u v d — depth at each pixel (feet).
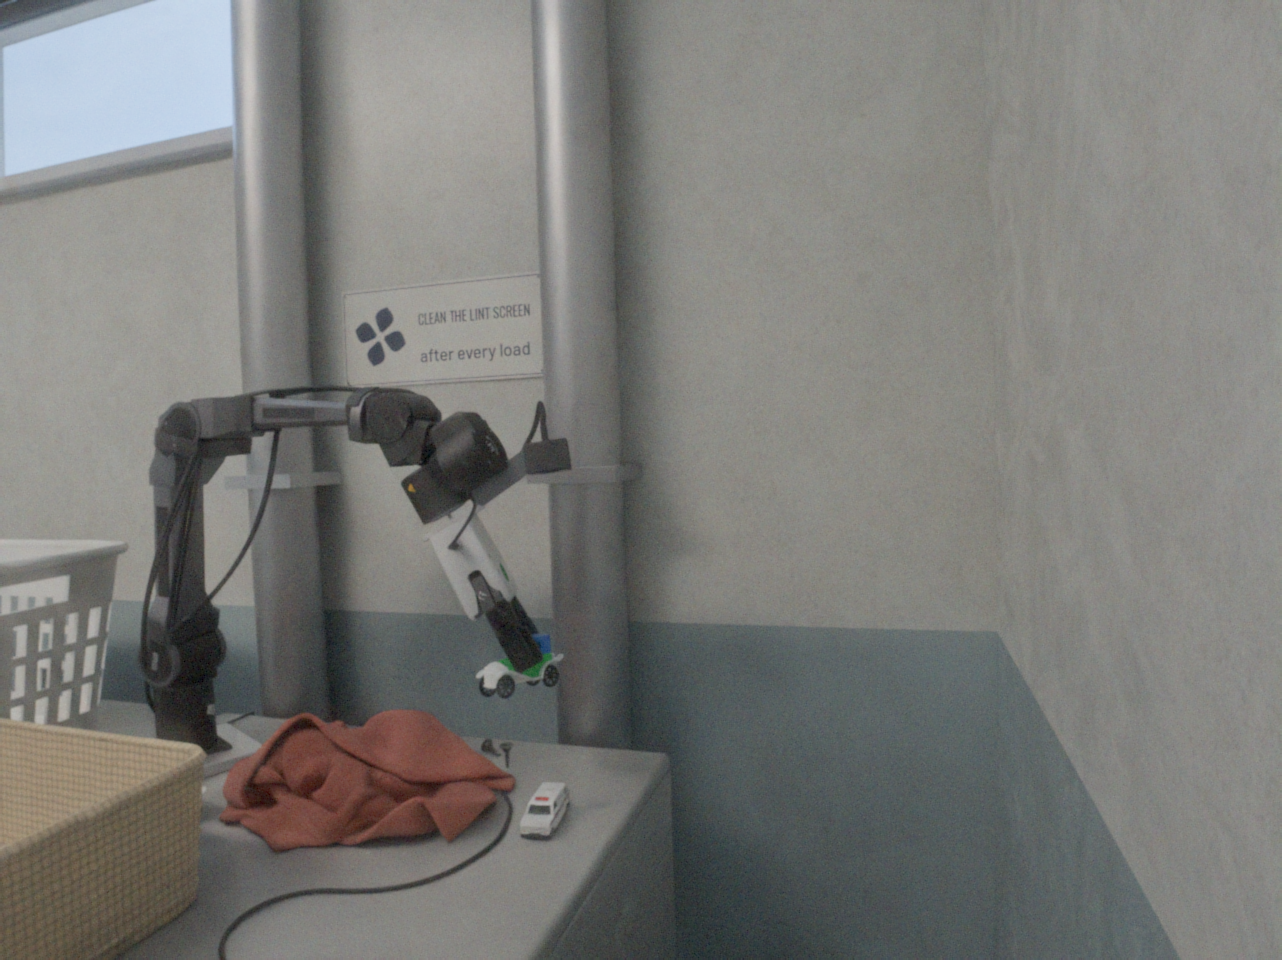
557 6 3.272
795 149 3.388
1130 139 1.395
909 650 3.368
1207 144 1.064
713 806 3.647
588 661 3.394
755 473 3.512
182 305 4.354
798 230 3.404
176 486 3.094
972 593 3.285
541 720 3.868
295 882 2.307
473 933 2.048
